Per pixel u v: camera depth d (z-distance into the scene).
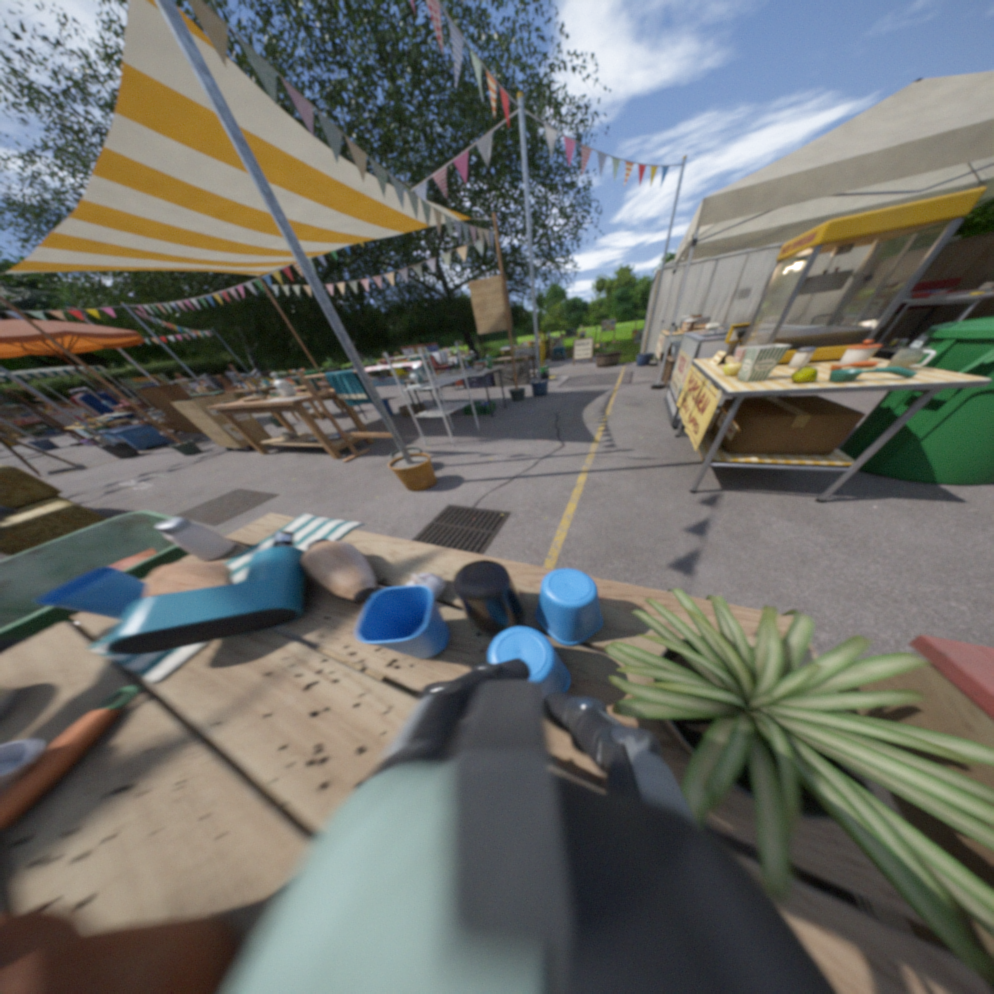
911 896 0.094
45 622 0.683
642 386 4.114
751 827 0.170
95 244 2.360
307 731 0.244
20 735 0.272
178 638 0.289
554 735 0.220
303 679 0.285
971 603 0.855
